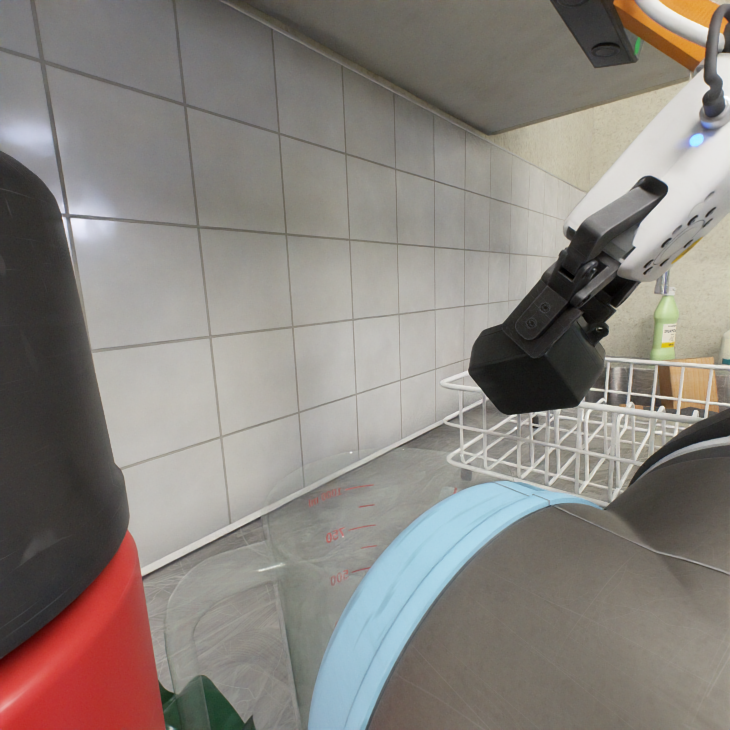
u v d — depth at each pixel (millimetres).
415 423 679
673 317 1139
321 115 472
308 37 458
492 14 425
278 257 446
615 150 1257
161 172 349
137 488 359
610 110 1249
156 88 340
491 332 327
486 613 65
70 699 59
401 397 642
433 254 671
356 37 455
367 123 528
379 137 548
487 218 800
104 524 68
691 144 197
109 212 324
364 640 74
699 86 196
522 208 920
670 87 1151
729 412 106
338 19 423
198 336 387
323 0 395
